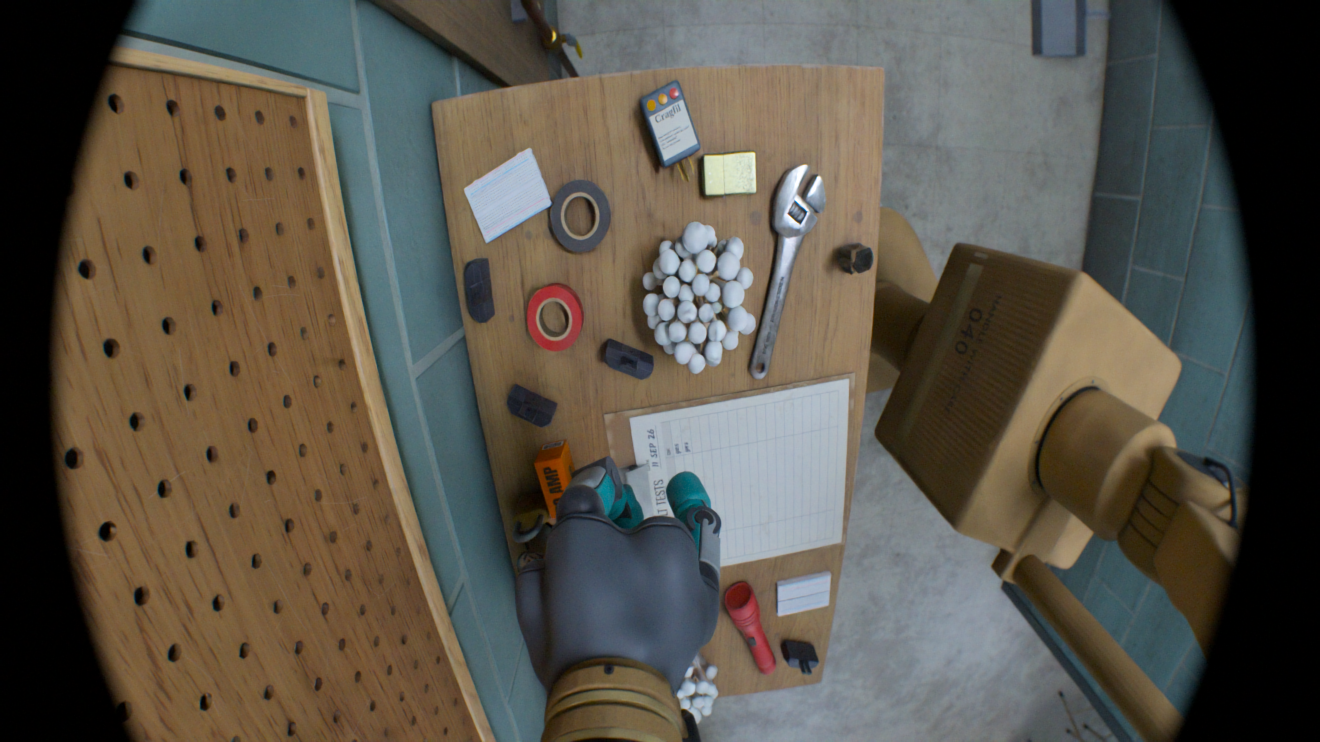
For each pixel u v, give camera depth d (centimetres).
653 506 55.0
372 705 24.1
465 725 35.6
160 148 12.6
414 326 37.9
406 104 36.3
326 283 23.3
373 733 23.3
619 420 51.4
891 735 219.3
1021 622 194.7
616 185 43.6
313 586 20.4
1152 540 35.1
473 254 45.4
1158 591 104.8
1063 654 143.2
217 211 15.6
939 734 223.4
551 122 41.5
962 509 55.6
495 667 49.9
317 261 22.5
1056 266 48.8
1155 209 103.3
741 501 55.1
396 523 29.3
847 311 48.1
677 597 18.2
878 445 156.6
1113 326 46.5
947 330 67.2
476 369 49.4
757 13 112.5
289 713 17.3
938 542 173.0
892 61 116.0
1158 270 104.6
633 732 13.8
